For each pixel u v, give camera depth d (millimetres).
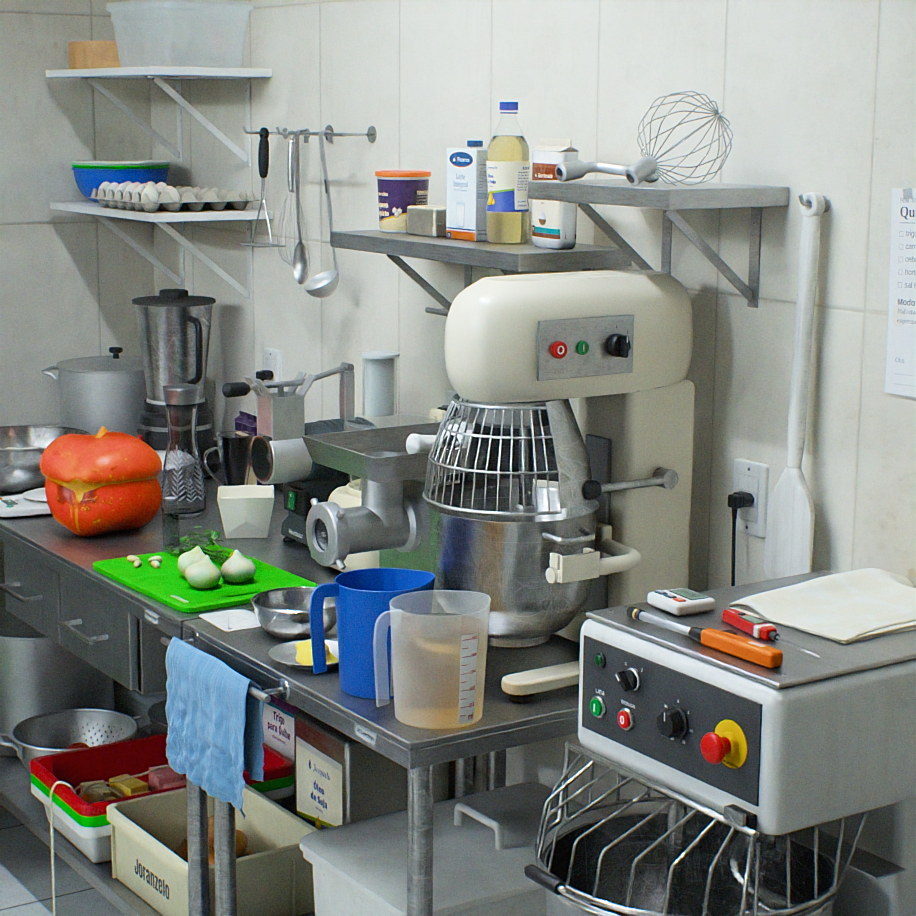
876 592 2597
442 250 3233
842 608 2515
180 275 4689
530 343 2749
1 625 4426
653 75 3083
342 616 2773
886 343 2704
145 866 3598
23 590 3883
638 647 2410
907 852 2412
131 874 3660
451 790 3839
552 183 2946
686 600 2497
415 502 3178
